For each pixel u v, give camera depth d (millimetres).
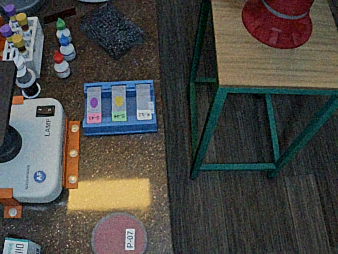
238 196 1559
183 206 1518
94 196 615
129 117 657
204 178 1586
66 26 789
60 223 587
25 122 613
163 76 1822
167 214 612
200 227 1481
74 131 665
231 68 926
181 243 1442
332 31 1026
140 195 624
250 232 1487
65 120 656
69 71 722
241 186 1582
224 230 1483
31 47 679
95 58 753
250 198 1559
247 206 1540
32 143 596
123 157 655
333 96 1007
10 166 573
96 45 770
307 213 1545
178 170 1593
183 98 1771
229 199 1549
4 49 672
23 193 555
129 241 569
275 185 1597
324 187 1610
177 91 1787
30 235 571
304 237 1492
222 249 1444
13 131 583
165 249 583
